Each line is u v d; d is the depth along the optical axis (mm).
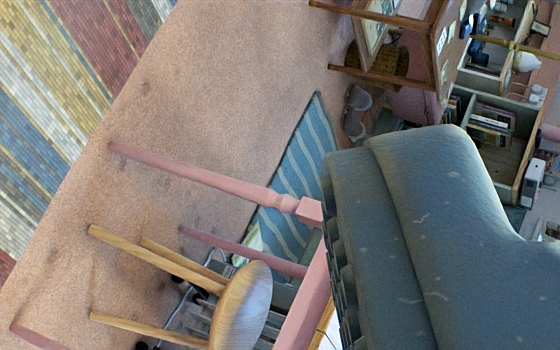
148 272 2280
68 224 1844
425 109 3608
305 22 2828
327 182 53
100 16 1725
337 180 50
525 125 4066
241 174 2699
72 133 1755
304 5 2775
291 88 2887
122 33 1824
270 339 3445
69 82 1692
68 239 1860
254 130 2695
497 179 4104
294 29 2758
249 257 2308
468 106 3965
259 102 2668
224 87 2402
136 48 1898
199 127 2328
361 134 3616
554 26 4474
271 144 2865
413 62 3525
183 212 2384
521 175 3722
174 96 2143
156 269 2321
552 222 3816
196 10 2115
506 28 4487
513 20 4391
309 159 3250
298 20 2766
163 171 2204
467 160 50
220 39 2289
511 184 4080
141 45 1914
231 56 2385
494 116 4032
